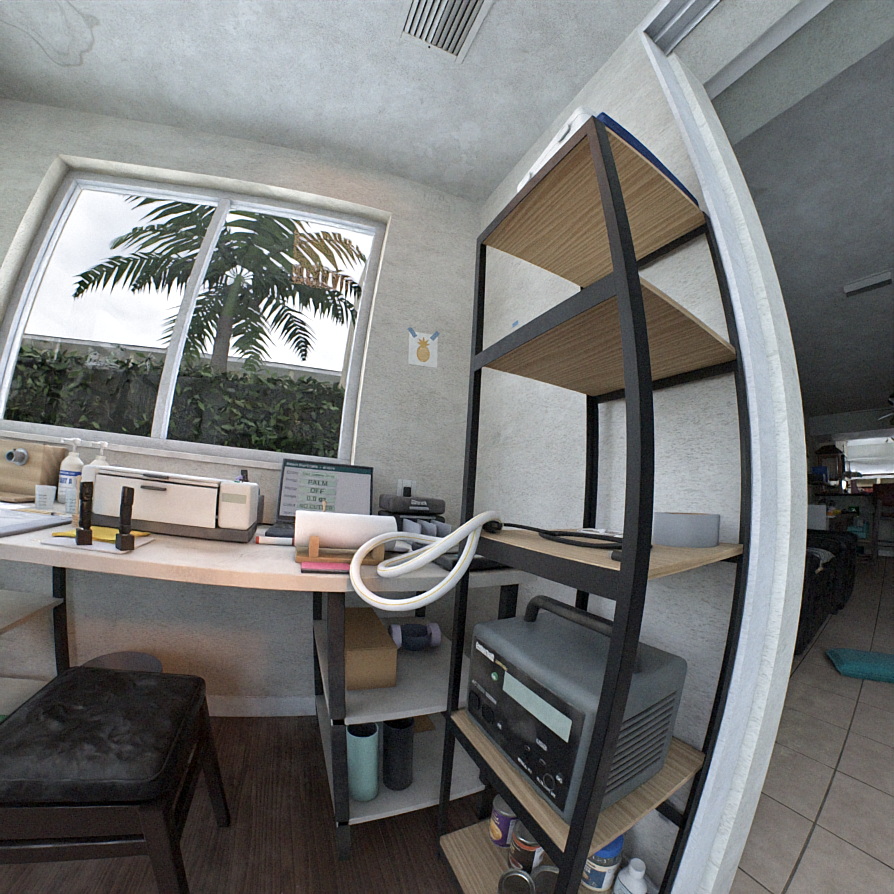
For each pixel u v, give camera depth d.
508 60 0.774
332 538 0.646
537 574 0.411
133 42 0.583
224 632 0.950
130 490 0.440
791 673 1.135
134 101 0.767
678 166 0.556
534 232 0.635
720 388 0.510
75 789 0.230
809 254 1.384
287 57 0.741
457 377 1.399
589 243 0.641
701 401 0.546
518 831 0.477
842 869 0.335
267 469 1.073
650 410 0.309
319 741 0.889
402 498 1.059
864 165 0.803
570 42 0.686
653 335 0.447
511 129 1.060
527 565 0.432
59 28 0.481
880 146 0.710
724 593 0.457
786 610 0.374
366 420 1.232
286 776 0.704
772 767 0.652
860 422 3.651
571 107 0.895
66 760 0.249
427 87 0.894
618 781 0.310
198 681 0.530
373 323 1.266
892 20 0.320
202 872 0.384
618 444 0.730
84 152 0.760
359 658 0.660
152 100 0.784
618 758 0.312
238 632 0.971
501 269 1.299
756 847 0.438
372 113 1.002
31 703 0.304
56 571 0.669
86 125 0.753
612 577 0.306
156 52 0.631
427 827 0.603
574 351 0.547
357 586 0.514
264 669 0.990
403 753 0.629
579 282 0.795
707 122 0.479
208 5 0.543
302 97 0.901
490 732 0.465
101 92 0.699
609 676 0.281
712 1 0.393
